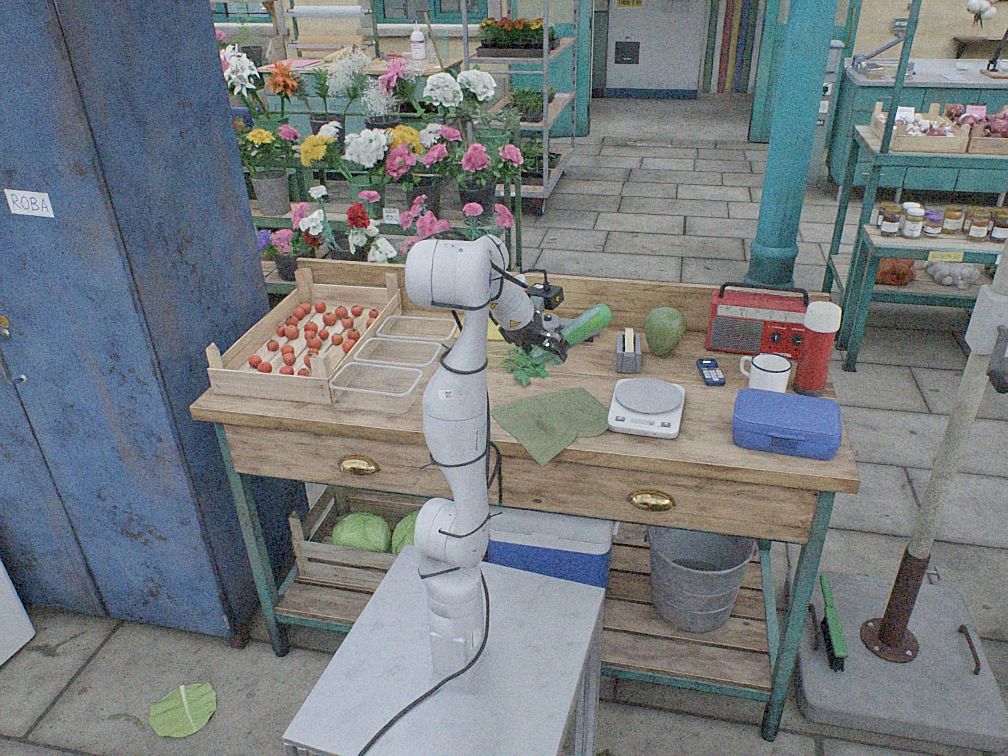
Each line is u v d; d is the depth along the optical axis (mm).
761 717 1968
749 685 1836
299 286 2119
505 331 1453
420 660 1316
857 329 3411
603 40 9157
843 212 3967
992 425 3111
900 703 1913
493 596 1442
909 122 3559
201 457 1884
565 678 1280
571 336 1513
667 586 1919
